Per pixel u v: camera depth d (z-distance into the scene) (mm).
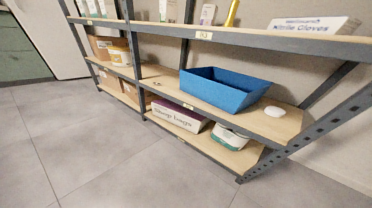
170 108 887
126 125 1044
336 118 308
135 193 622
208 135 889
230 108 542
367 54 235
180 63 1026
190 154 855
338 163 742
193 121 818
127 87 1146
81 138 882
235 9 436
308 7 519
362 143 632
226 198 643
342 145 686
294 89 689
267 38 311
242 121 518
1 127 898
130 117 1141
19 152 747
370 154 635
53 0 1221
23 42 1257
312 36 267
